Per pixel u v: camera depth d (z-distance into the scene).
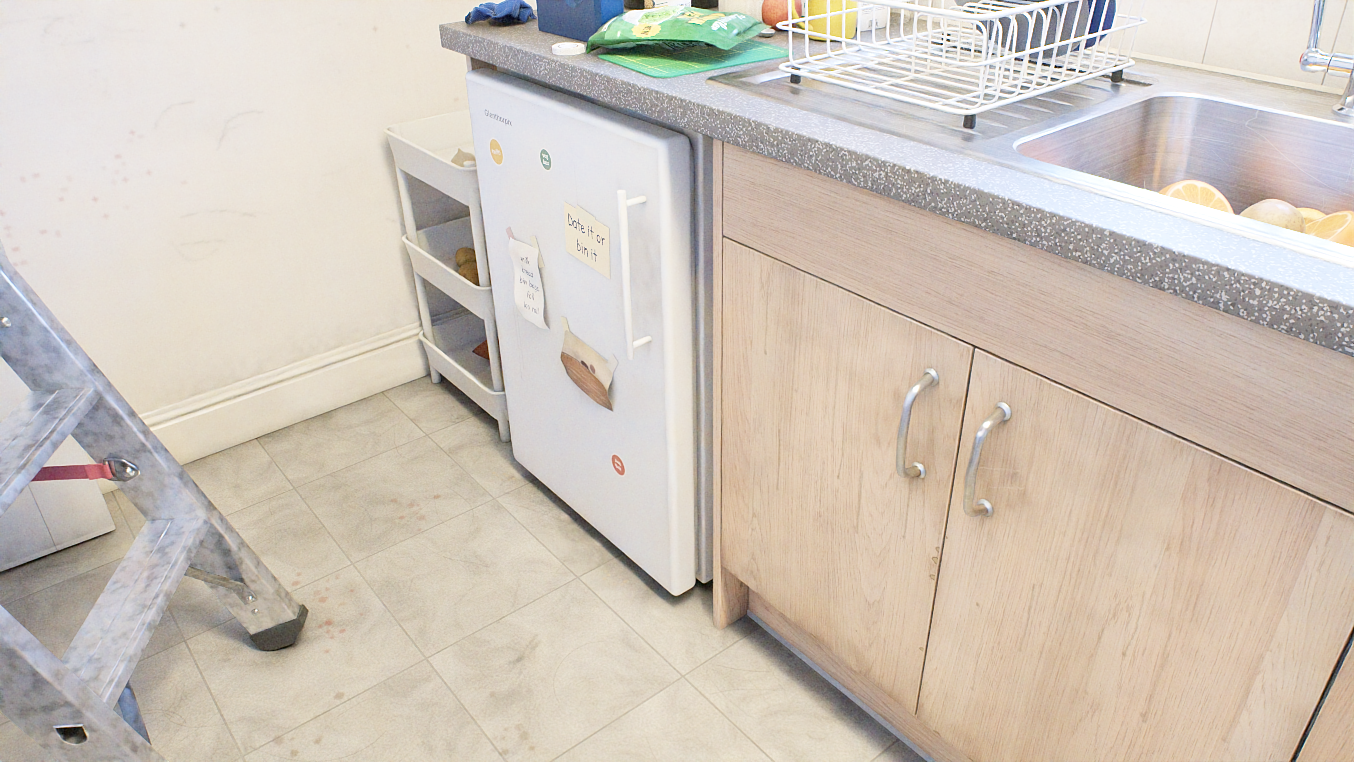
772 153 1.091
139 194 1.848
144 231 1.879
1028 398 0.976
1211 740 0.938
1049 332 0.930
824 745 1.444
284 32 1.902
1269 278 0.716
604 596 1.726
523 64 1.450
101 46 1.714
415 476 2.046
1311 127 1.071
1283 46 1.191
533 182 1.564
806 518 1.342
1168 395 0.854
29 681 1.099
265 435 2.191
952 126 1.070
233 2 1.823
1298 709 0.854
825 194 1.104
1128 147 1.160
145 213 1.868
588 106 1.414
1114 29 1.149
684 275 1.376
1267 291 0.719
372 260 2.214
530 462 1.964
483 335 2.436
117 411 1.374
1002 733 1.173
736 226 1.248
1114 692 1.014
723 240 1.279
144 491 1.446
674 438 1.501
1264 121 1.107
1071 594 1.016
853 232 1.089
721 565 1.576
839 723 1.478
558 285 1.615
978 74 1.178
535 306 1.698
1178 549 0.897
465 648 1.624
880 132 1.047
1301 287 0.702
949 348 1.036
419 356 2.373
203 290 1.996
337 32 1.967
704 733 1.467
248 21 1.853
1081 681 1.046
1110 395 0.900
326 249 2.133
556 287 1.623
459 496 1.984
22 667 1.087
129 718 1.244
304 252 2.103
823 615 1.388
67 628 1.676
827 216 1.113
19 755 1.446
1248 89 1.172
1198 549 0.881
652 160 1.289
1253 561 0.842
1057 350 0.930
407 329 2.331
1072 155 1.084
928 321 1.046
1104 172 1.143
